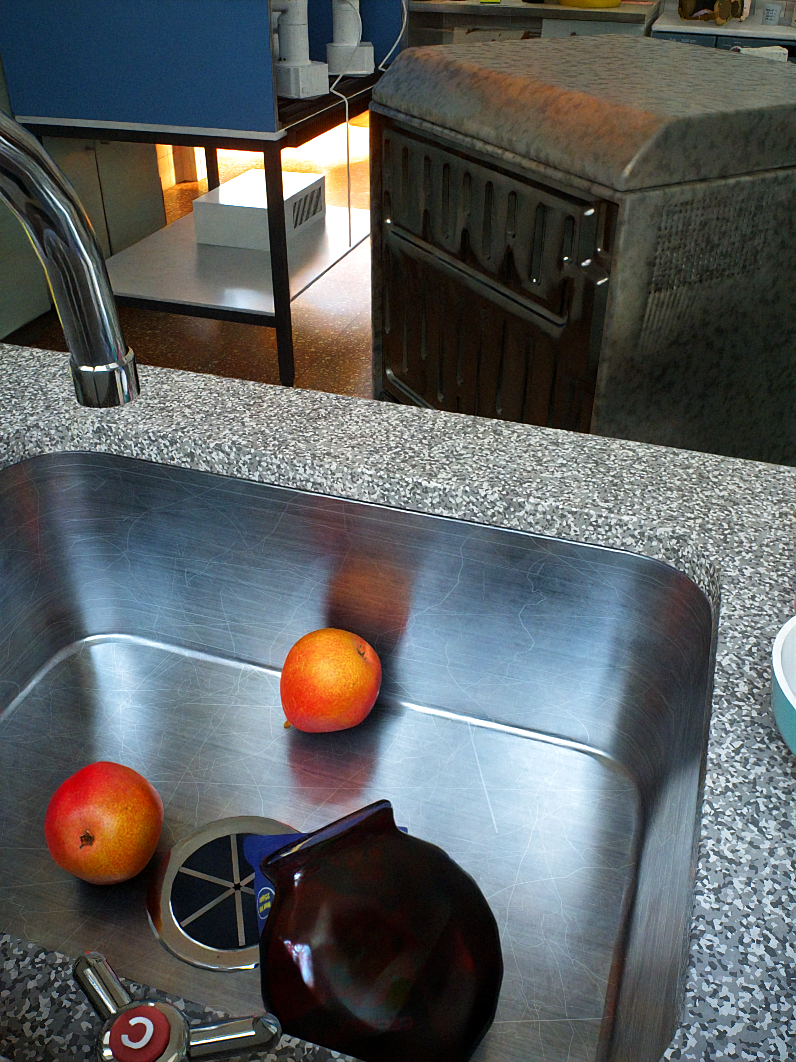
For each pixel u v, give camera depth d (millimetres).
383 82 1740
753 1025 324
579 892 587
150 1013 255
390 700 723
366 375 2794
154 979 538
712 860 380
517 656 667
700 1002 331
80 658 762
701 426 1582
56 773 663
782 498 604
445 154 1618
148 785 588
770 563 546
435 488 618
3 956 344
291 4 2391
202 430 674
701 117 1263
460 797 649
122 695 728
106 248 3210
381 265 1973
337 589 689
